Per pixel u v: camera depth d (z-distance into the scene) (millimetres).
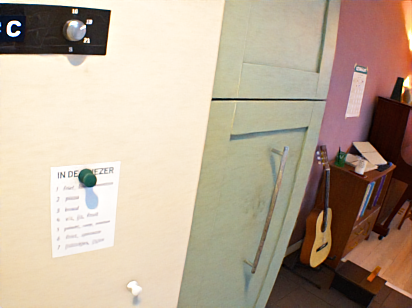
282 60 715
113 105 446
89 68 408
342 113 2359
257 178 787
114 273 537
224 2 508
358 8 2124
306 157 896
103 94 432
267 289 1040
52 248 447
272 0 640
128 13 416
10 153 374
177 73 494
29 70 360
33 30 347
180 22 469
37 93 375
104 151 458
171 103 505
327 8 769
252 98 677
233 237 806
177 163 549
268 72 684
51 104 391
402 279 2128
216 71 593
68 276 480
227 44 590
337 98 2235
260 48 659
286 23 688
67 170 430
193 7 474
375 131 2760
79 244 475
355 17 2122
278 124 761
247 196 785
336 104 2250
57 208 436
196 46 500
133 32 429
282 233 954
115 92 442
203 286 800
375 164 2438
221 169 682
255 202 815
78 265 486
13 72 349
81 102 416
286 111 766
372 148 2631
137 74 454
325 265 2340
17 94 360
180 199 579
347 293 1947
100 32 400
